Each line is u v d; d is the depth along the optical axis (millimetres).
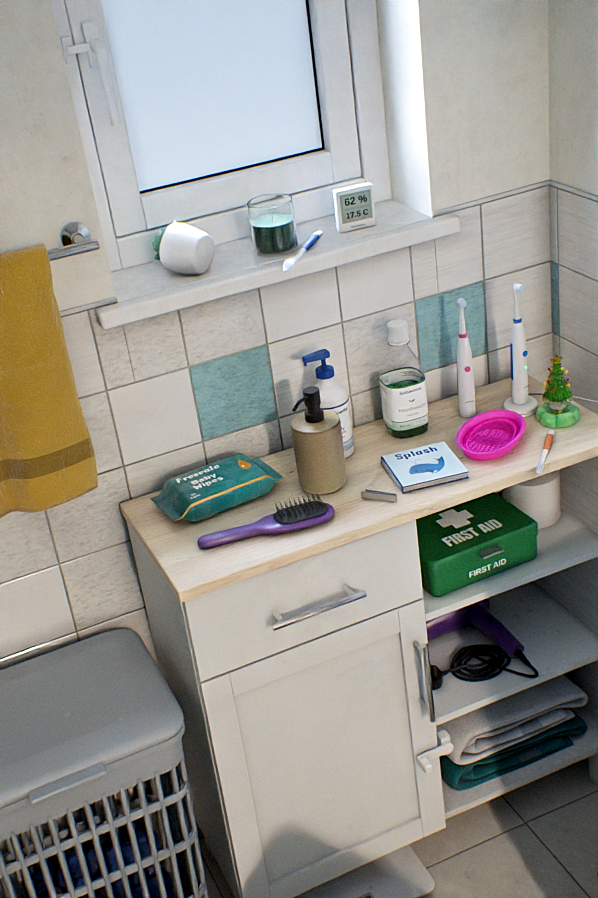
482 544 2174
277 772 2126
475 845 2449
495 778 2427
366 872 2392
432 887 2342
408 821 2308
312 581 1982
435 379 2331
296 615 1948
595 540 2278
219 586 1898
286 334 2156
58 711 2021
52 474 1974
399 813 2294
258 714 2057
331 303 2169
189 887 2357
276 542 1960
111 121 1995
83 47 1959
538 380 2363
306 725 2111
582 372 2344
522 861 2402
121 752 1933
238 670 1991
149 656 2136
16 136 1839
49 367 1902
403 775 2259
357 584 2024
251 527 1977
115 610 2239
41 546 2123
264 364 2162
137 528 2055
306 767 2150
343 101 2201
